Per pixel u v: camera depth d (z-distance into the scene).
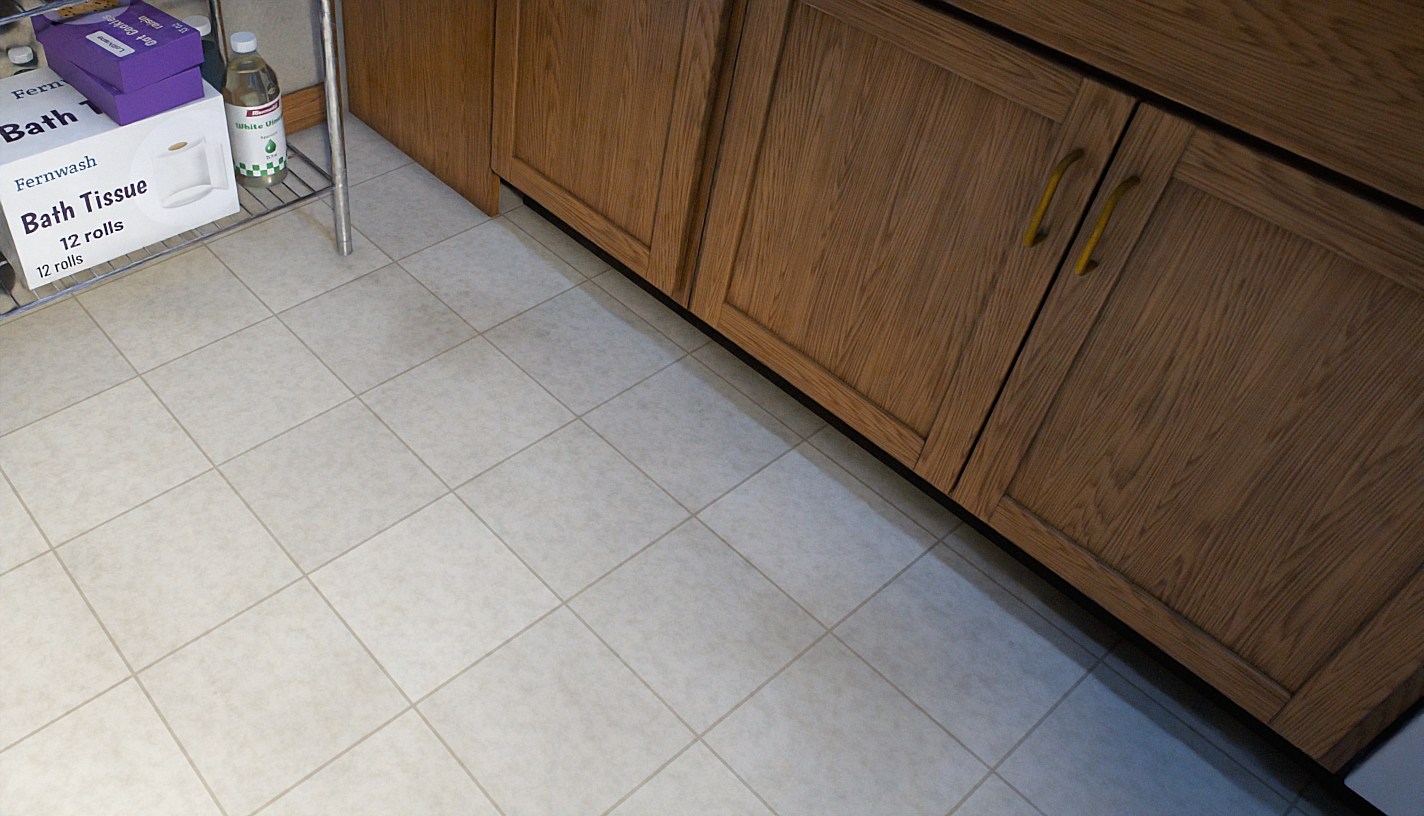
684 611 1.390
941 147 1.190
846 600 1.410
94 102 1.563
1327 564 1.053
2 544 1.432
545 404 1.646
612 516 1.497
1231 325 1.029
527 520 1.487
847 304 1.390
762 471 1.564
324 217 1.968
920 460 1.394
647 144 1.556
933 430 1.357
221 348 1.713
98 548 1.432
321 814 1.189
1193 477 1.123
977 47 1.101
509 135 1.795
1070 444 1.221
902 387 1.377
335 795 1.205
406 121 2.070
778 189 1.400
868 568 1.447
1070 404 1.200
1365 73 0.857
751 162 1.405
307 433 1.589
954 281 1.250
